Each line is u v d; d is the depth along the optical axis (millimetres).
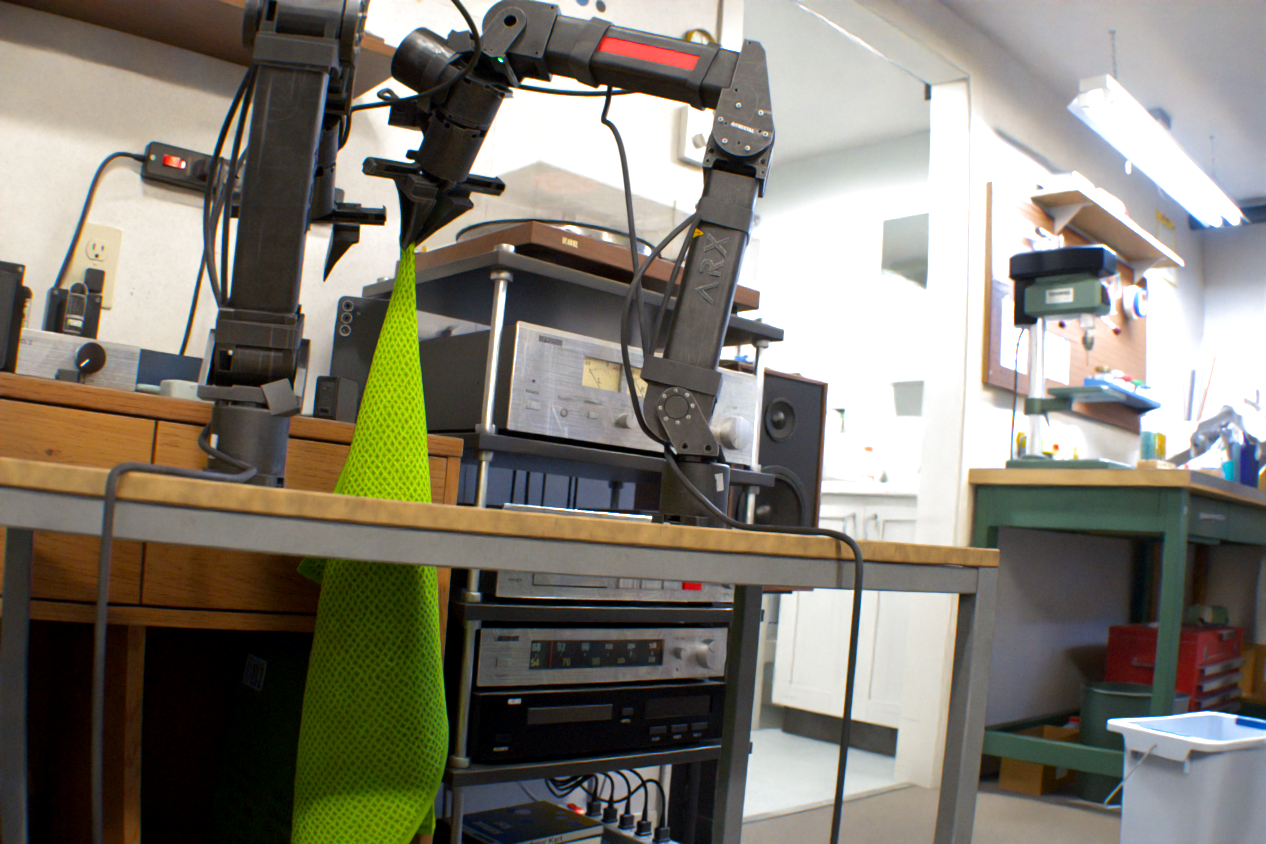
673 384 926
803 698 3262
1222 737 1835
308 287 1535
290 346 772
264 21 704
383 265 1621
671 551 725
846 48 3111
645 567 715
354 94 1559
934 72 2817
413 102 1018
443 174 1022
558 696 1299
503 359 1288
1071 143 3272
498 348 1259
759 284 4243
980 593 859
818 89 3442
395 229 1635
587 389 1337
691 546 731
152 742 1340
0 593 857
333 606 1010
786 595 3369
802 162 4142
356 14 721
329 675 998
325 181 1043
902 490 3065
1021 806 2450
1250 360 3976
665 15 2035
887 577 813
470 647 1226
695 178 2082
